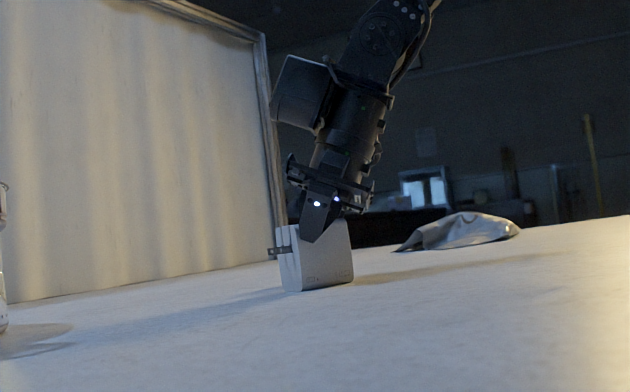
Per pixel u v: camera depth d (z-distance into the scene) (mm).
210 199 1607
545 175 6130
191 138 1561
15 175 1079
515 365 216
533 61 6186
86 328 518
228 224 1656
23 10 1150
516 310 335
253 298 629
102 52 1325
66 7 1244
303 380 240
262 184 1829
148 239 1379
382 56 658
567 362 208
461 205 5973
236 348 335
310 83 671
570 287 390
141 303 733
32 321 639
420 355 258
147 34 1464
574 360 209
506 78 6301
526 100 6215
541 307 332
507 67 6297
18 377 308
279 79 675
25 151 1114
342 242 675
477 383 200
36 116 1156
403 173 6399
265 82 1860
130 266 1332
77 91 1239
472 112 6447
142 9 1459
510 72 6284
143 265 1360
